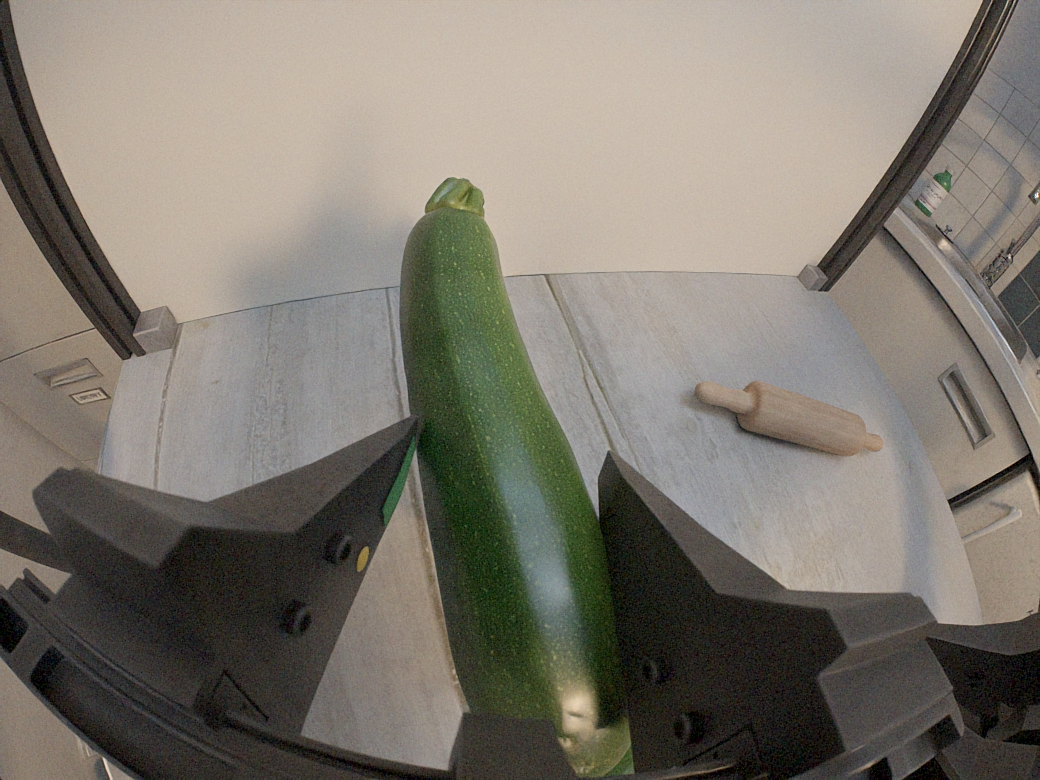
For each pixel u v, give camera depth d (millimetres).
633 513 83
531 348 307
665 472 268
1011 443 288
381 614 190
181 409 225
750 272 432
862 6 137
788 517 262
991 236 484
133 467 193
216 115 150
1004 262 415
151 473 196
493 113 213
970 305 335
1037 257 363
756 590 53
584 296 350
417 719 161
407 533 218
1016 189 366
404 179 238
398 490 92
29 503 323
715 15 166
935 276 387
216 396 237
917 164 262
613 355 317
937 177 538
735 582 55
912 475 312
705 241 367
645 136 250
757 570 59
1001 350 292
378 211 253
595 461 264
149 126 132
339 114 184
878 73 193
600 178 277
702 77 209
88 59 75
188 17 94
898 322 485
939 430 423
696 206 322
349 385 263
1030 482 246
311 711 150
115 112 111
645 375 312
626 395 298
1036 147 260
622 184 287
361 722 154
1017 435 277
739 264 413
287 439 233
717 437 291
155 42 95
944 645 66
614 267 371
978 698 50
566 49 183
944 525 282
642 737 59
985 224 492
